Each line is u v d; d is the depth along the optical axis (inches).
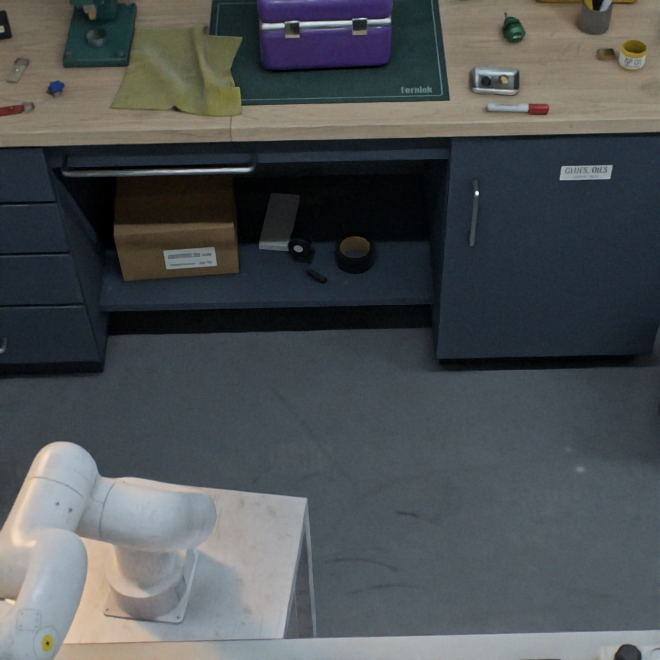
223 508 80.05
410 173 134.79
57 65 103.45
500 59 103.23
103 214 124.97
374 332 129.85
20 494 56.75
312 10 97.08
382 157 102.42
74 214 111.31
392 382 125.38
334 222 128.31
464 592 109.56
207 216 119.57
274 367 126.88
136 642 72.11
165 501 60.18
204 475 118.16
